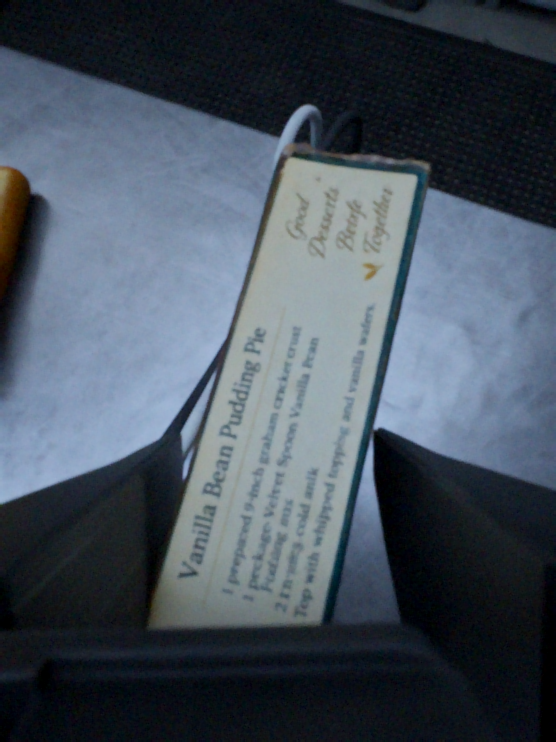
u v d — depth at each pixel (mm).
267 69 1214
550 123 1155
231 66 1221
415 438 182
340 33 1234
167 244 206
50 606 55
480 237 201
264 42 1241
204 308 198
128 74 1227
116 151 218
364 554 172
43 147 220
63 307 200
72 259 206
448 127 1153
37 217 212
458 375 187
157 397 189
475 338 191
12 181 198
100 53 1248
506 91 1172
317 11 1256
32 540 55
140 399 190
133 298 200
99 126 222
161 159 217
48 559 55
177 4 1278
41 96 228
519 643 53
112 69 1233
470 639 65
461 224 203
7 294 203
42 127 223
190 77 1229
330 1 1266
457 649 70
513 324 191
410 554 89
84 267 205
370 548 173
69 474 183
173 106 223
